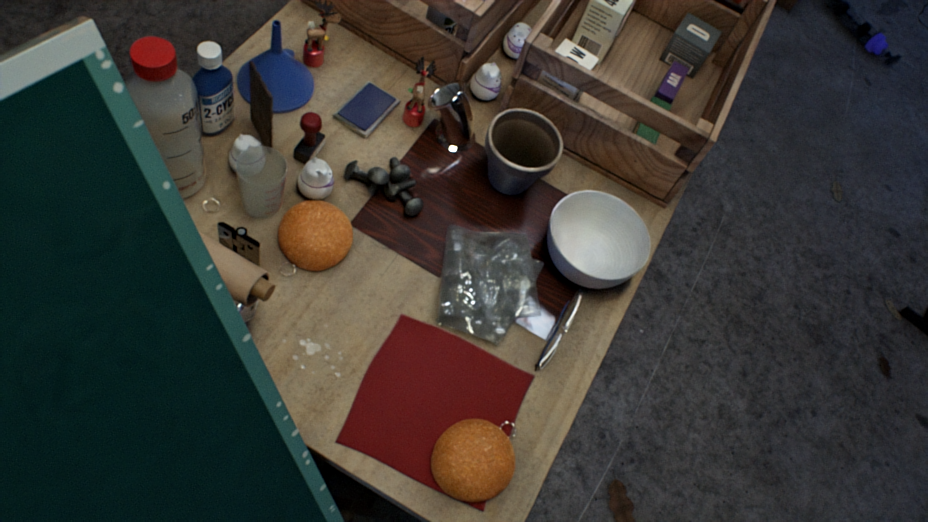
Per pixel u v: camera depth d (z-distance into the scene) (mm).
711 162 2434
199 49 1018
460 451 934
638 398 1962
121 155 604
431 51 1233
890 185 2563
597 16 1299
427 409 995
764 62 2737
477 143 1234
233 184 1099
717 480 1898
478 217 1162
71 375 634
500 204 1183
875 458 2028
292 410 957
